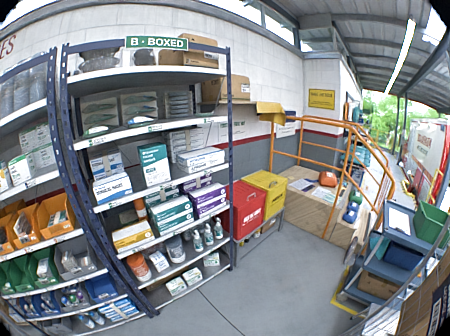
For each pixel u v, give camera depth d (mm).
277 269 1509
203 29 1105
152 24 835
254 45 1522
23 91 254
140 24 780
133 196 723
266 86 1835
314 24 1831
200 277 1296
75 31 488
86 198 563
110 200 661
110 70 490
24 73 221
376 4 638
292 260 1591
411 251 649
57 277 477
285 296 1195
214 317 1059
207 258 1445
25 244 325
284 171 2644
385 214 776
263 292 1273
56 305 437
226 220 1494
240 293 1286
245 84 1258
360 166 2299
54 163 540
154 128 708
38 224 441
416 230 525
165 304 1057
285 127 2322
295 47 2033
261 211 1571
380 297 666
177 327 943
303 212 1986
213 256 1468
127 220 1009
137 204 908
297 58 2161
